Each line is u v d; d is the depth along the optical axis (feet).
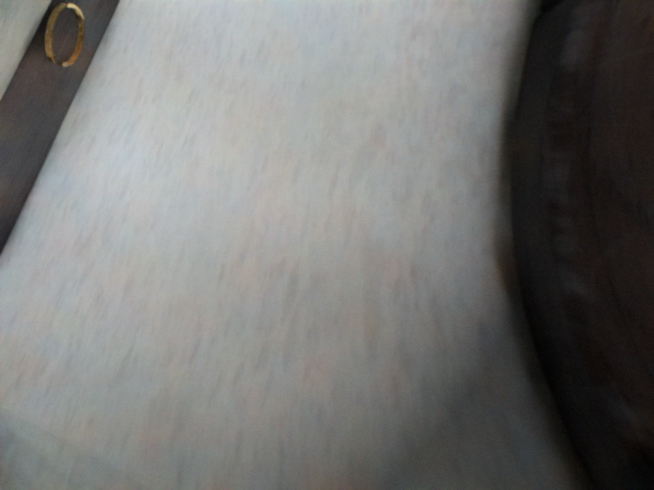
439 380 0.967
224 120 1.336
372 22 1.363
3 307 1.243
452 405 0.953
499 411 0.948
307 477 0.941
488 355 0.975
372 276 1.058
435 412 0.951
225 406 1.012
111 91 1.483
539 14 1.267
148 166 1.328
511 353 0.975
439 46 1.278
